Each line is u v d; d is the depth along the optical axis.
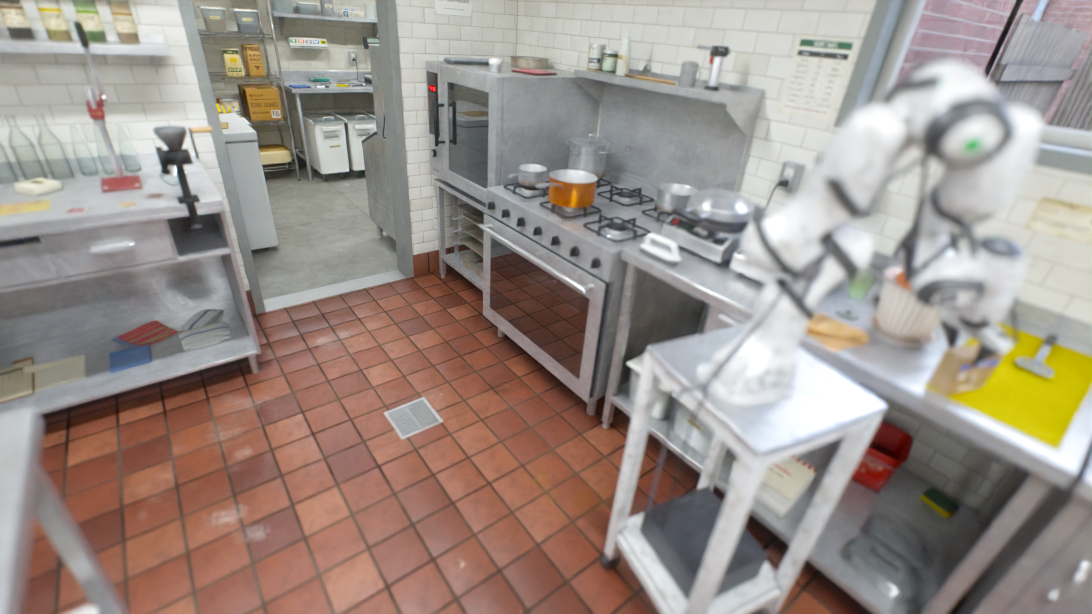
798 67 1.894
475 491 1.928
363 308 3.044
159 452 1.983
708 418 1.089
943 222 0.998
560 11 2.810
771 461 1.000
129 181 2.066
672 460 2.138
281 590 1.551
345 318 2.932
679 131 2.343
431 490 1.916
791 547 1.389
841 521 1.686
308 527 1.744
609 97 2.633
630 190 2.447
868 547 1.530
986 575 1.418
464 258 3.190
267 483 1.891
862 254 0.979
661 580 1.439
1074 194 1.406
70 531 1.044
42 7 1.803
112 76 2.113
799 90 1.912
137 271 2.448
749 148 2.131
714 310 1.594
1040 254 1.493
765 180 2.111
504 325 2.636
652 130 2.465
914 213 1.719
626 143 2.620
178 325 2.512
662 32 2.325
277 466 1.966
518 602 1.570
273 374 2.446
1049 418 1.134
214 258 2.633
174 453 1.984
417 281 3.399
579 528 1.819
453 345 2.769
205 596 1.520
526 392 2.462
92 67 1.855
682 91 2.021
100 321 2.443
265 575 1.588
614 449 2.170
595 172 2.536
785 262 0.988
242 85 4.780
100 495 1.797
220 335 2.409
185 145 2.367
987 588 1.279
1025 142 0.754
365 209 4.547
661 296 2.201
